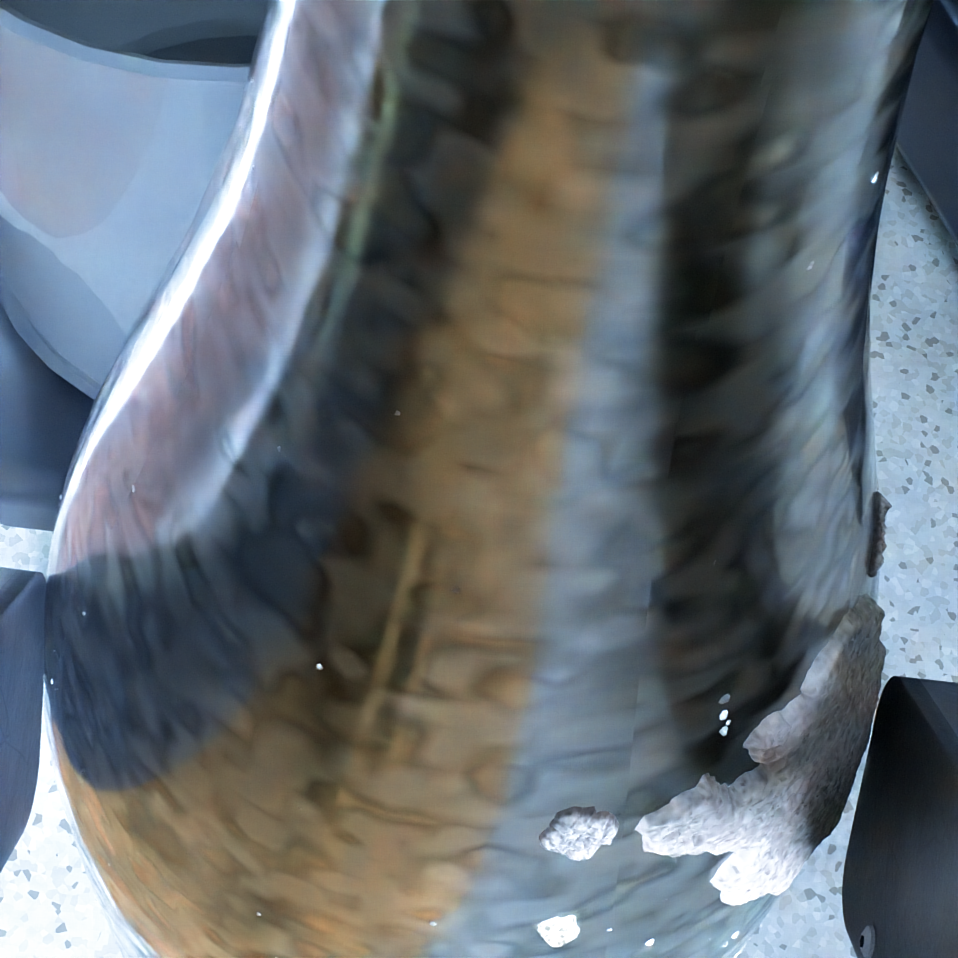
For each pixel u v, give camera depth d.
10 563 0.264
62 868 0.244
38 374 0.252
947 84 0.280
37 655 0.134
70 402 0.251
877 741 0.136
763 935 0.248
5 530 0.267
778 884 0.127
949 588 0.276
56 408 0.250
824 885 0.252
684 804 0.108
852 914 0.136
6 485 0.245
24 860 0.244
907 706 0.129
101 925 0.240
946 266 0.306
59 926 0.240
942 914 0.113
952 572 0.278
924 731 0.123
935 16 0.280
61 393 0.251
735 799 0.111
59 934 0.239
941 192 0.292
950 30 0.278
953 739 0.120
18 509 0.249
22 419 0.249
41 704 0.138
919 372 0.295
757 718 0.107
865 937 0.129
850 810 0.258
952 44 0.278
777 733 0.108
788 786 0.115
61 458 0.246
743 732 0.107
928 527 0.281
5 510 0.249
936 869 0.116
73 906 0.241
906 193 0.313
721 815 0.110
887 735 0.133
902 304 0.301
